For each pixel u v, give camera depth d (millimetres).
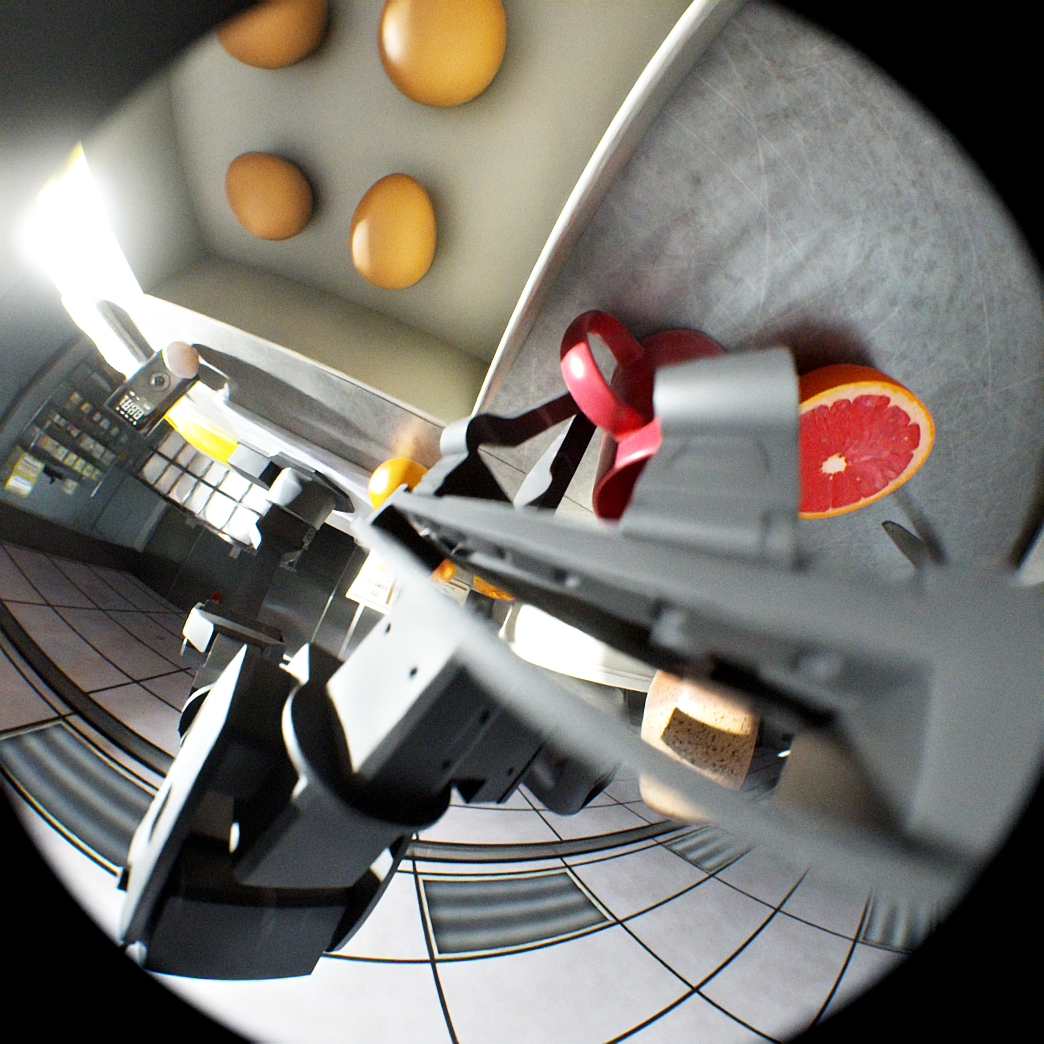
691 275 90
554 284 114
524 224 89
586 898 966
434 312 142
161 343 199
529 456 251
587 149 56
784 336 92
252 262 111
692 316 106
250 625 210
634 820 1877
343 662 67
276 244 102
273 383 244
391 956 388
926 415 52
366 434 294
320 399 254
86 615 853
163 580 2286
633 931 673
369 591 725
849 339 74
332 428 302
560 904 905
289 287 123
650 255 89
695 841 1618
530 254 102
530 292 71
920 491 104
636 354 116
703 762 117
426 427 254
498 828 1499
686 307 104
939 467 82
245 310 106
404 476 278
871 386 62
